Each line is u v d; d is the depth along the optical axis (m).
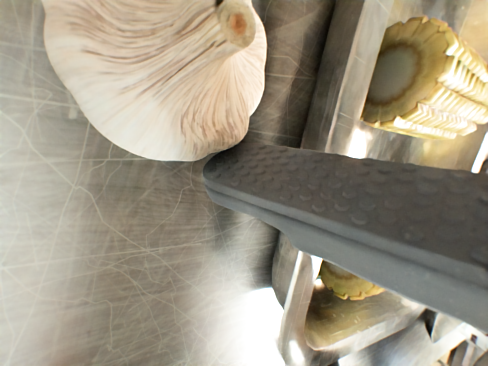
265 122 0.117
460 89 0.112
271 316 0.154
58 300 0.087
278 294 0.124
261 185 0.061
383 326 0.154
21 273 0.080
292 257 0.116
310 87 0.127
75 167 0.080
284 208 0.054
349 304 0.161
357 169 0.056
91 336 0.096
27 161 0.074
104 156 0.084
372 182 0.052
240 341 0.144
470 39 0.181
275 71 0.113
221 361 0.139
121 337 0.103
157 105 0.053
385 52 0.116
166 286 0.109
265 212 0.059
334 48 0.109
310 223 0.051
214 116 0.060
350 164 0.058
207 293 0.122
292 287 0.095
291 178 0.061
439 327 0.345
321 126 0.110
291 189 0.057
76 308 0.091
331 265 0.134
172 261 0.108
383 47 0.117
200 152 0.069
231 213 0.119
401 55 0.111
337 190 0.053
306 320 0.134
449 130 0.138
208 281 0.121
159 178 0.096
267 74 0.111
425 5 0.161
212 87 0.055
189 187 0.104
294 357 0.106
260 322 0.150
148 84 0.050
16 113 0.070
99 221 0.088
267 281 0.144
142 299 0.104
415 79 0.106
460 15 0.182
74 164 0.080
